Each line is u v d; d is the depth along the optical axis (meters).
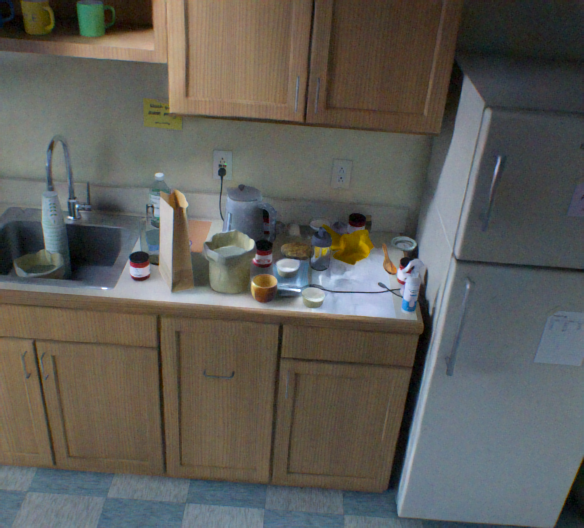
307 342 2.173
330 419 2.355
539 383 2.152
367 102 2.024
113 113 2.415
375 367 2.219
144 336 2.182
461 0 1.858
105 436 2.436
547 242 1.883
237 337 2.179
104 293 2.124
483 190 1.807
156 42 1.965
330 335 2.155
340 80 1.992
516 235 1.875
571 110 1.751
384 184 2.525
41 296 2.095
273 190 2.553
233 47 1.952
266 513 2.540
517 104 1.754
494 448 2.310
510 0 2.172
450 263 2.004
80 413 2.380
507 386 2.163
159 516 2.496
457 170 1.982
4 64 2.336
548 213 1.836
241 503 2.571
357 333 2.148
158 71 2.331
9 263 2.493
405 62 1.958
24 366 2.219
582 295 1.972
